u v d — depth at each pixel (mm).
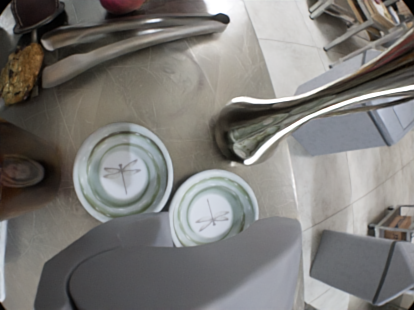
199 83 246
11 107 174
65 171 194
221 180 230
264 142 193
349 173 1507
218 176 224
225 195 235
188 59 245
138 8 220
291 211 272
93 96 209
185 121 238
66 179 194
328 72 1075
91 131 206
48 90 191
